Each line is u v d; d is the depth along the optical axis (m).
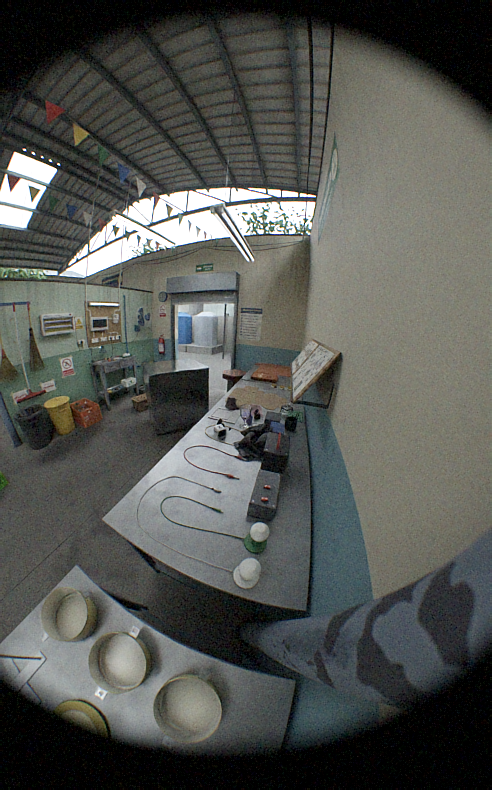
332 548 0.327
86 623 0.128
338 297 0.772
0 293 0.969
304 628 0.119
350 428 0.479
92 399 2.629
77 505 1.032
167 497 0.612
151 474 0.719
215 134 1.180
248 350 3.276
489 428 0.074
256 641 0.221
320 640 0.076
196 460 0.845
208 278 2.845
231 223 1.155
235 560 0.401
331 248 0.888
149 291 3.461
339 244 0.704
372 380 0.387
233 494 0.662
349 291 0.602
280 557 0.406
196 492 0.658
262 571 0.366
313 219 1.742
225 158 1.676
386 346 0.328
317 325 1.406
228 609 0.564
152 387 1.919
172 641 0.164
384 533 0.185
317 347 1.116
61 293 1.748
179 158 1.706
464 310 0.111
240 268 2.828
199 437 1.033
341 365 0.671
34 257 3.356
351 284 0.574
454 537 0.070
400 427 0.242
